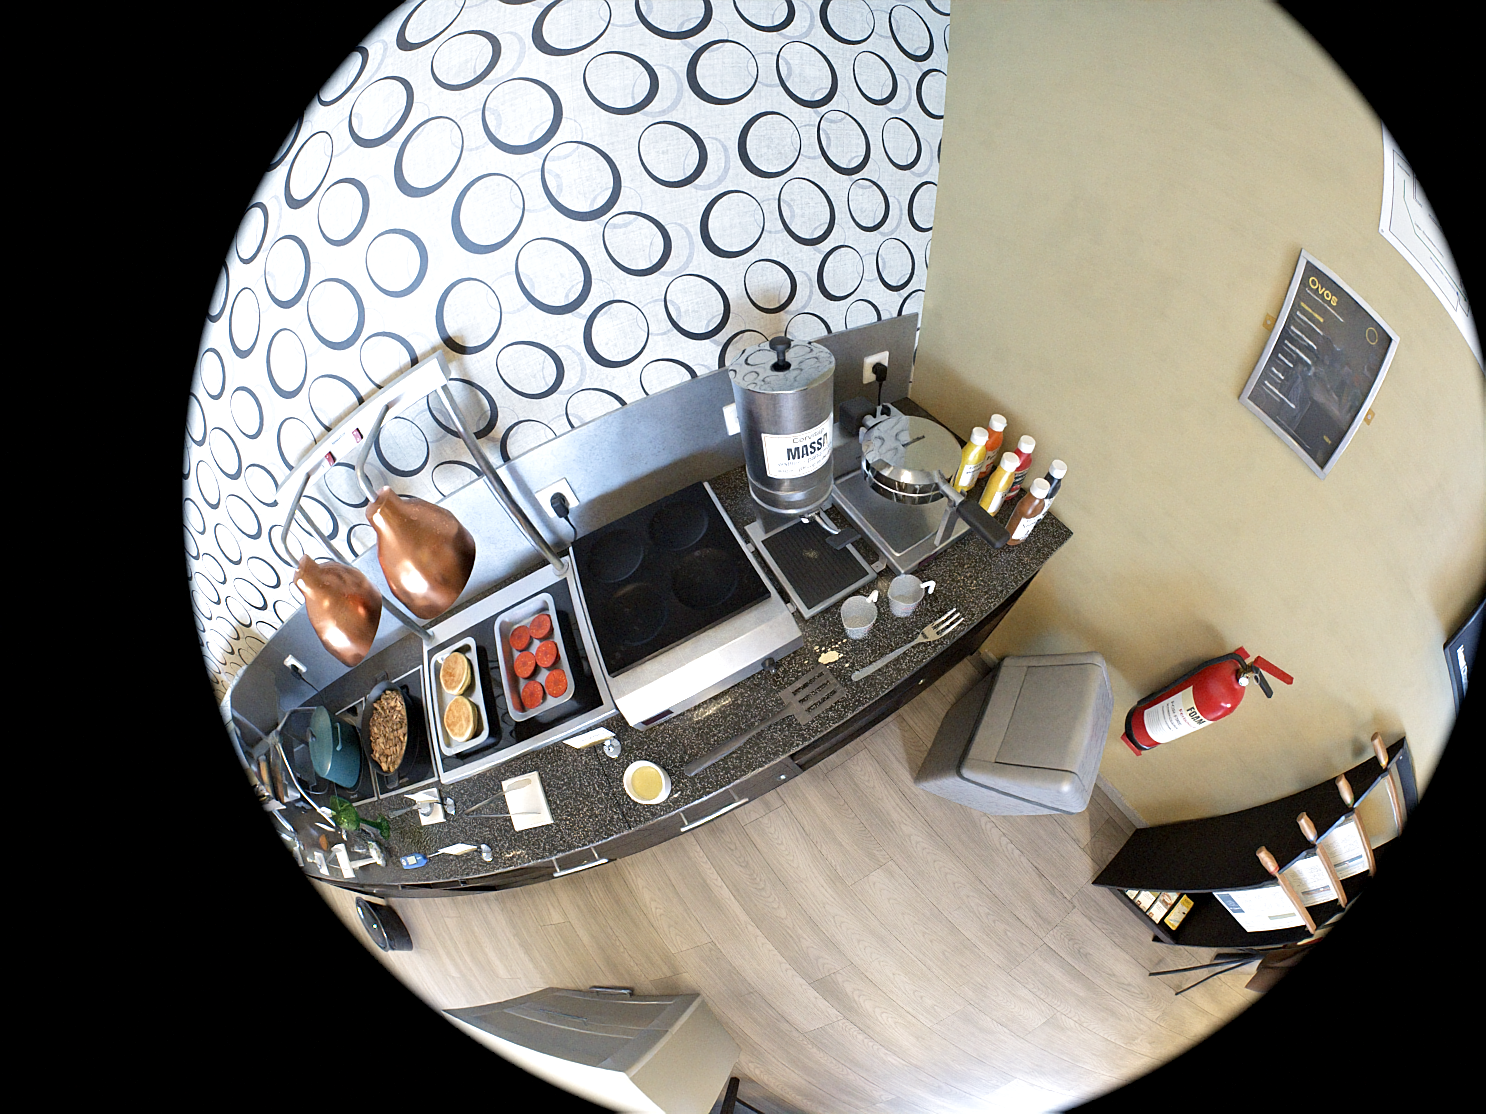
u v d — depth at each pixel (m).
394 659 0.584
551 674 0.642
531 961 0.449
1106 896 0.813
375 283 0.288
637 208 0.549
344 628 0.263
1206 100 0.236
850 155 0.688
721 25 0.354
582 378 0.695
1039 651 1.296
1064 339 0.793
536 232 0.463
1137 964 0.477
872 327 1.051
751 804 1.206
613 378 0.739
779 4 0.355
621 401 0.783
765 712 0.675
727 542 0.782
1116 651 0.977
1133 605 0.883
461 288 0.426
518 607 0.703
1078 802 0.646
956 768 0.826
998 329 0.939
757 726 0.640
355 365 0.326
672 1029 0.313
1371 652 0.239
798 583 0.832
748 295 0.805
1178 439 0.644
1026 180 0.655
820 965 0.749
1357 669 0.272
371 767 0.348
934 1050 0.379
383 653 0.582
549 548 0.771
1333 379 0.291
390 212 0.237
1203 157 0.323
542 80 0.273
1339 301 0.225
